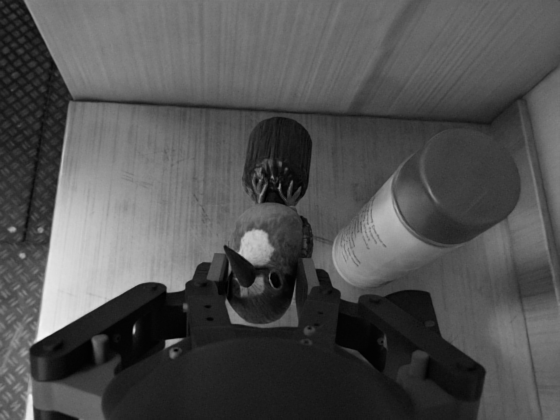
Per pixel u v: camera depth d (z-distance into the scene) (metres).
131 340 0.164
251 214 0.241
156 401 0.088
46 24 0.375
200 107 0.496
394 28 0.386
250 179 0.285
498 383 0.436
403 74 0.447
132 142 0.461
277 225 0.233
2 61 1.427
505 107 0.506
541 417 0.431
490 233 0.483
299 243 0.240
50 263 0.415
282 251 0.227
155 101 0.484
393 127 0.507
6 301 1.217
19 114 1.382
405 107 0.503
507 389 0.435
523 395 0.435
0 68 1.419
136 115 0.471
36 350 0.135
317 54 0.416
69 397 0.133
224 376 0.088
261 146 0.293
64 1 0.353
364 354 0.184
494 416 0.426
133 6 0.359
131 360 0.166
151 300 0.172
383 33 0.392
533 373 0.443
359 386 0.094
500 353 0.445
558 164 0.436
